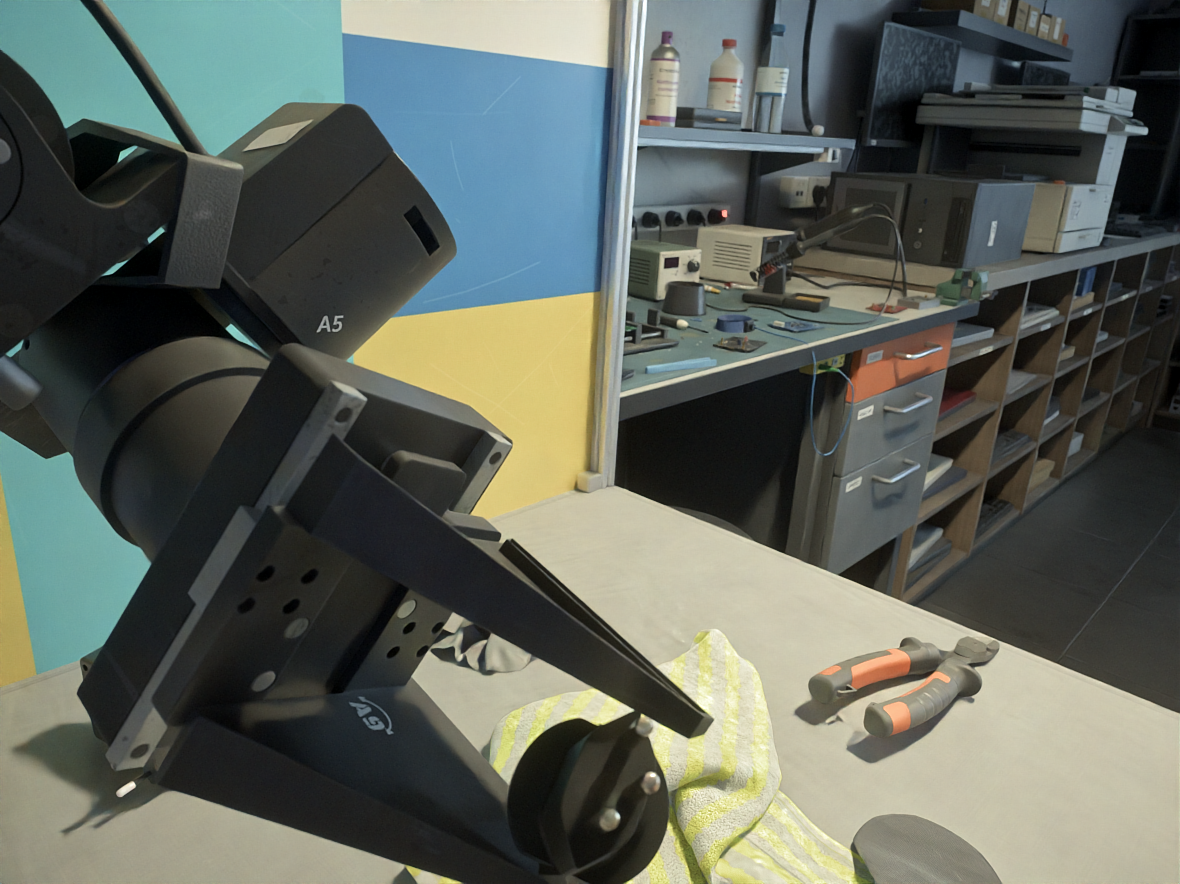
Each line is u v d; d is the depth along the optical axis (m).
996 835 0.497
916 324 1.706
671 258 1.678
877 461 1.813
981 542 2.703
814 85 2.353
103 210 0.210
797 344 1.411
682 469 1.965
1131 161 4.561
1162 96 4.415
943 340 1.905
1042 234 2.416
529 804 0.204
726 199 2.196
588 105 0.808
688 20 1.918
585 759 0.191
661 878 0.447
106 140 0.262
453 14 0.682
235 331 0.623
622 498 0.924
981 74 3.129
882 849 0.476
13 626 0.569
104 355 0.235
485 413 0.818
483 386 0.807
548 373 0.864
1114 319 3.449
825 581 0.774
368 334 0.275
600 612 0.703
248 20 0.574
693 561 0.796
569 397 0.896
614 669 0.193
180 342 0.234
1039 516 3.138
